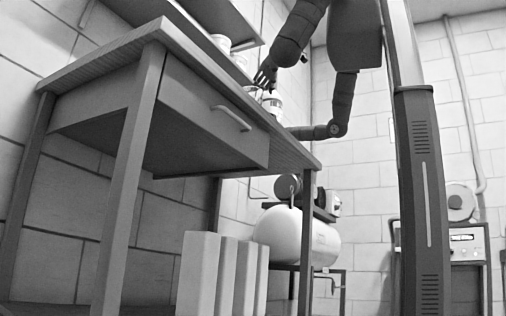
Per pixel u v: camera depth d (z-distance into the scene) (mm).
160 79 659
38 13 927
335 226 2673
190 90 733
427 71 2674
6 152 819
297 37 879
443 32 2697
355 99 2968
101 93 768
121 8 1182
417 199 747
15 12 858
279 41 886
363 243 2503
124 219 539
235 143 873
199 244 869
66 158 988
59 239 930
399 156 834
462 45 2563
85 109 786
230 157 967
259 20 2359
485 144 2231
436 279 667
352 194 2690
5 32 831
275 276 2124
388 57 954
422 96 829
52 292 878
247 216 1903
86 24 1091
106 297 483
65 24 1015
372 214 2544
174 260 1353
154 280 1241
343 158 2841
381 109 2800
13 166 833
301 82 2980
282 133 1071
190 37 1332
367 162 2713
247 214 1905
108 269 497
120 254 521
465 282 2003
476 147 2206
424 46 2760
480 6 2491
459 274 2045
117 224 525
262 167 998
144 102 609
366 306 2315
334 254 1916
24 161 819
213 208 1557
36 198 884
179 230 1404
